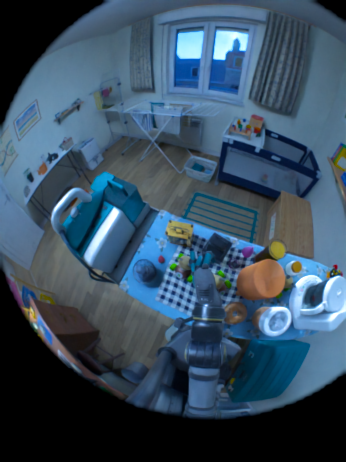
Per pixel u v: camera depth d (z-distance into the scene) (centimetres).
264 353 34.2
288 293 40.7
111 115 203.1
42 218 104.0
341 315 16.8
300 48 59.4
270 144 183.2
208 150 230.6
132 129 245.7
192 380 7.5
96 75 114.3
